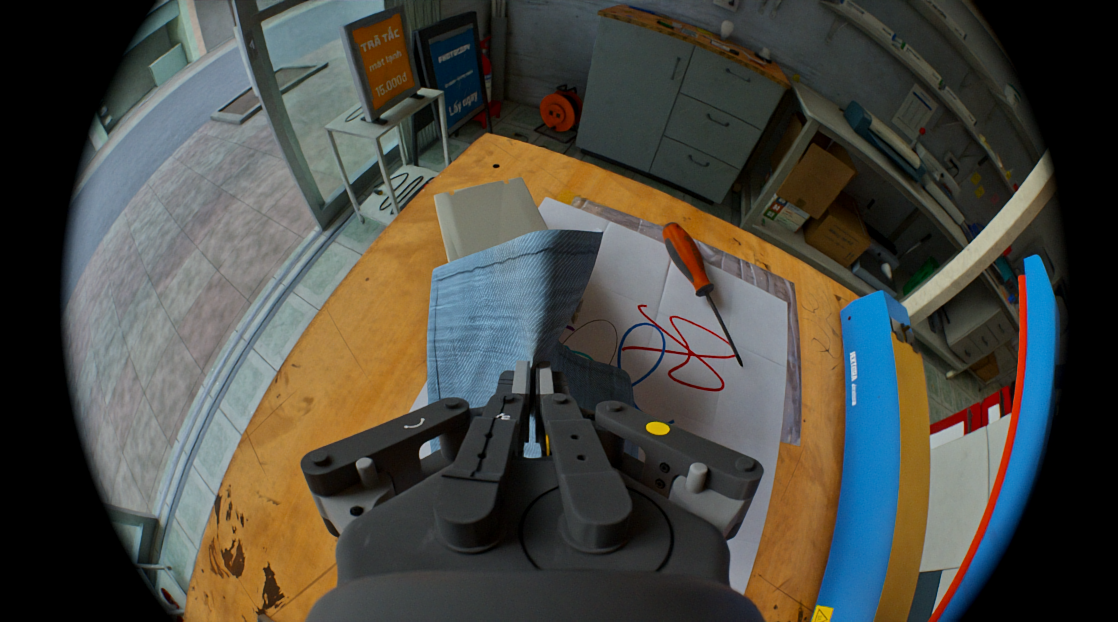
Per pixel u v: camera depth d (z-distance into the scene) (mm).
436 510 51
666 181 1721
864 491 170
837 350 279
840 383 259
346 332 223
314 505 155
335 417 190
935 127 888
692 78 1178
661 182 1740
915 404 180
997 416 516
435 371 209
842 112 1114
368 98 825
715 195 1597
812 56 1083
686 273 280
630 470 104
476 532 50
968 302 1091
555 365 204
